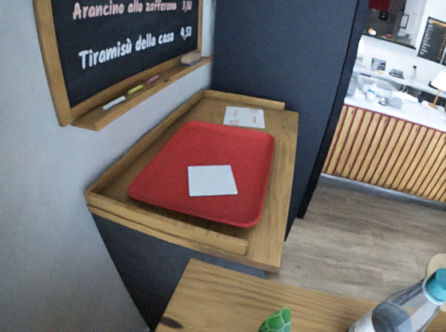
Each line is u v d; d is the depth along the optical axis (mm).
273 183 662
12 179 361
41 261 453
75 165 520
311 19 891
